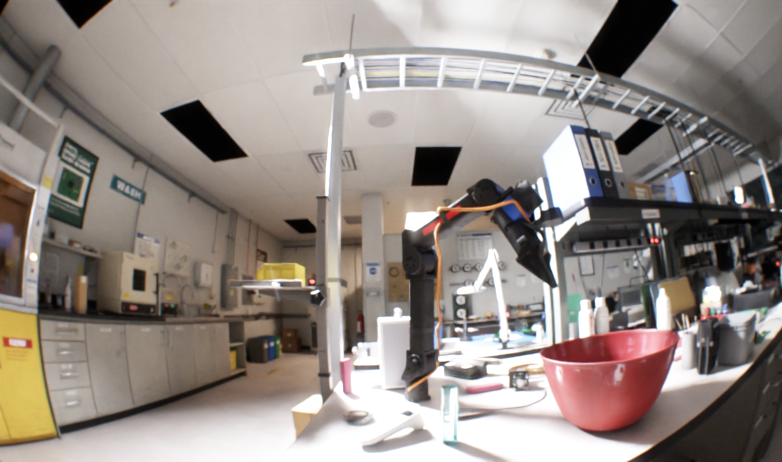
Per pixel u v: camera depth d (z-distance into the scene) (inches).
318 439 17.70
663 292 33.53
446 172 150.18
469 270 164.05
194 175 128.14
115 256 66.57
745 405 11.36
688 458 19.45
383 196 181.17
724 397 8.80
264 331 223.22
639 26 45.61
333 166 52.47
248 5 47.05
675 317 33.01
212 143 103.34
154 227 104.52
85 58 35.97
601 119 95.17
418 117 102.60
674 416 10.49
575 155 39.12
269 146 113.64
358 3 52.89
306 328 265.63
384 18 58.21
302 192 166.66
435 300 164.23
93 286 63.41
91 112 56.54
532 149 125.02
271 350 197.46
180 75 62.49
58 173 45.37
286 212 199.75
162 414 64.63
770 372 9.51
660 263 50.43
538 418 18.49
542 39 61.52
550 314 48.41
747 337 10.46
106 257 66.40
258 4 47.63
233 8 46.50
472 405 24.30
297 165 133.42
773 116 41.43
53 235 42.36
